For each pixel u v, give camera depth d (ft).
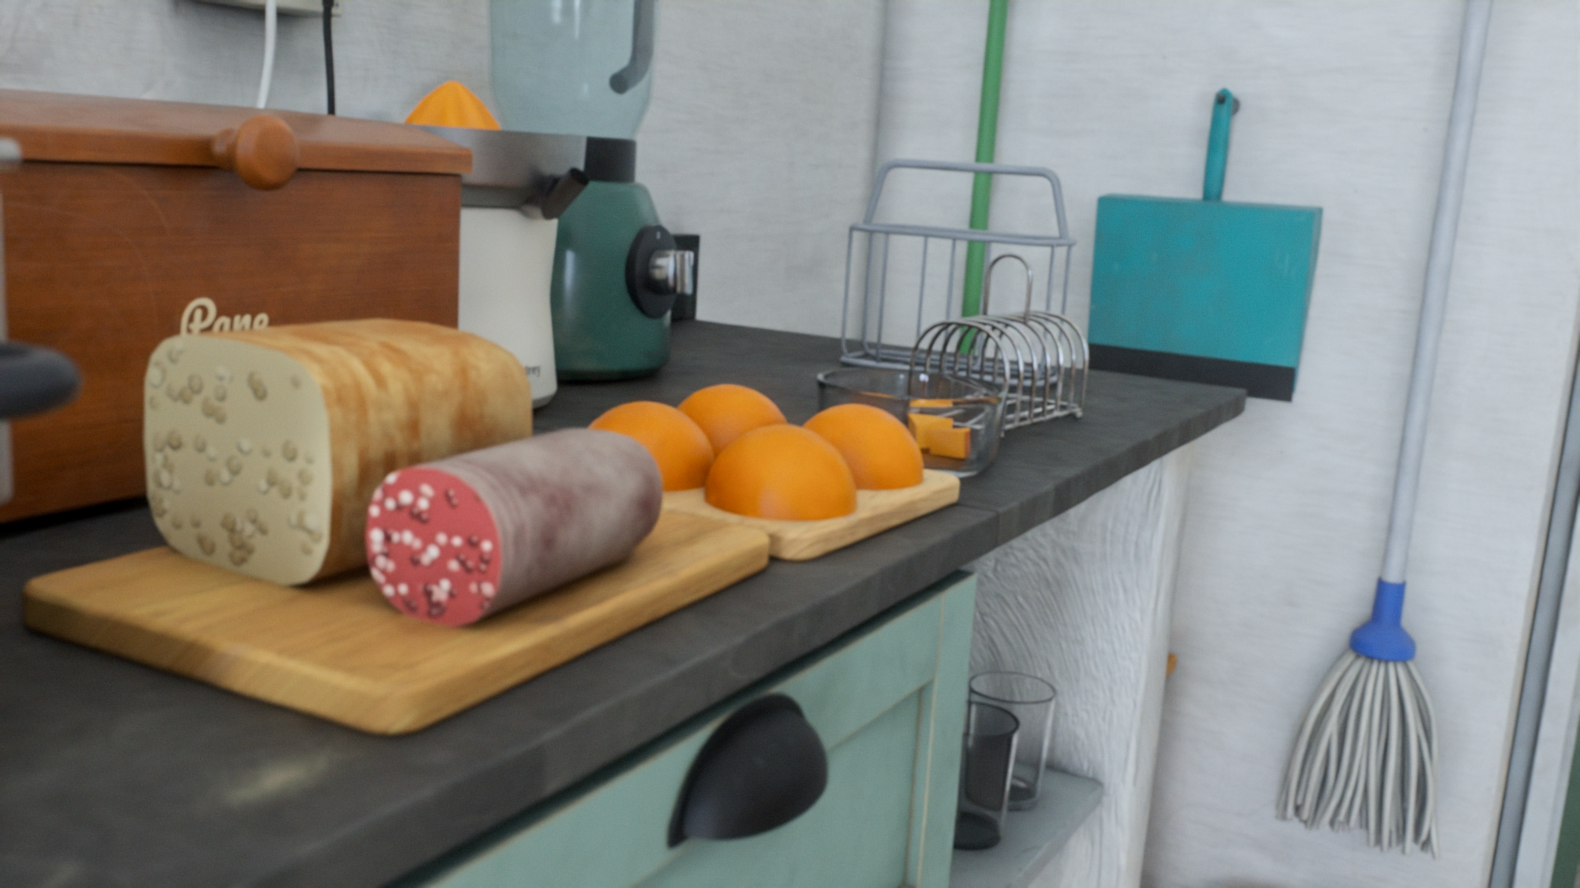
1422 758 5.412
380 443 1.689
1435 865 5.577
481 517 1.551
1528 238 5.129
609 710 1.541
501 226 2.963
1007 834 3.907
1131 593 4.183
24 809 1.230
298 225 2.352
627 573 1.831
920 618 2.307
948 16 6.070
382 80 3.778
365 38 3.706
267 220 2.297
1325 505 5.591
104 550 1.969
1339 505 5.566
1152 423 3.528
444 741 1.418
